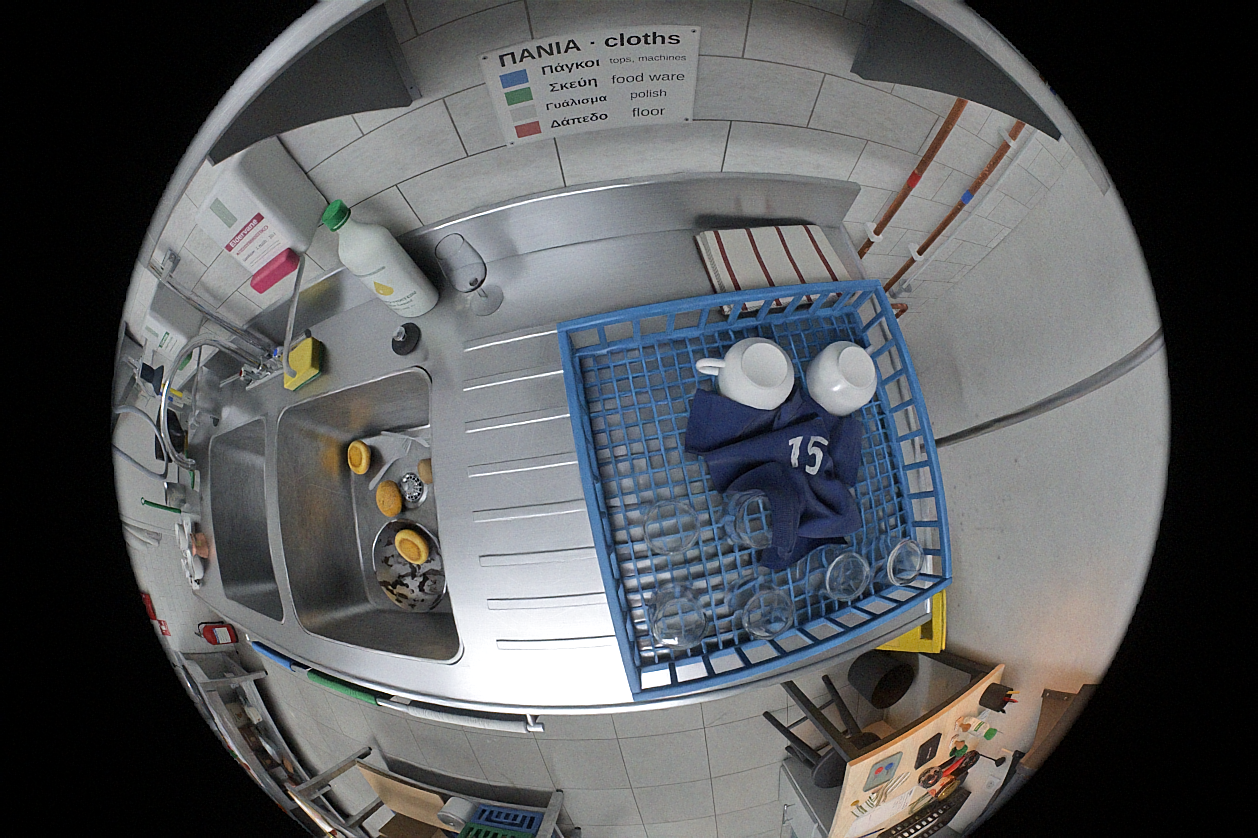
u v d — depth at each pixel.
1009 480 0.635
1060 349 0.409
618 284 0.519
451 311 0.517
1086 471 0.336
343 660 0.400
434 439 0.478
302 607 0.439
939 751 0.442
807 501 0.415
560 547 0.449
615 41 0.224
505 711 0.392
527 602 0.431
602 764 1.106
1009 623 0.535
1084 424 0.347
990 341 0.667
